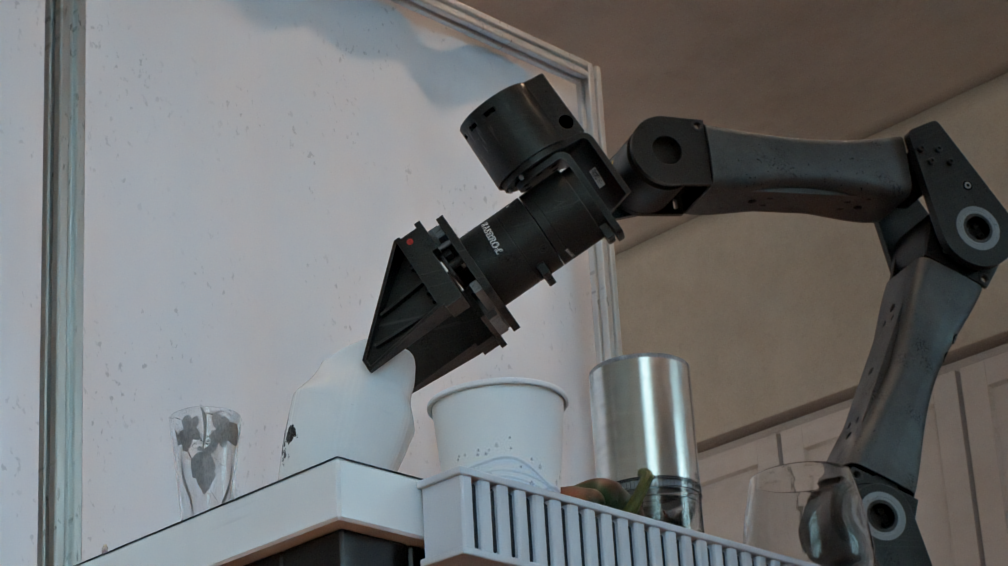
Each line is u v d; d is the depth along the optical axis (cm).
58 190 128.8
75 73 132.2
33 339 165.4
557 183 152.8
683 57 424.0
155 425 173.5
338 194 193.6
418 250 151.8
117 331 173.4
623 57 423.6
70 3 133.9
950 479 427.6
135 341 174.3
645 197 157.2
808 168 157.8
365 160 197.6
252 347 181.7
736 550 111.1
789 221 471.0
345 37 200.3
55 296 126.7
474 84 210.6
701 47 420.4
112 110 179.2
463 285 154.4
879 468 151.3
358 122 198.4
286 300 186.7
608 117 447.3
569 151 156.2
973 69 430.7
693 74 430.6
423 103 205.8
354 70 199.9
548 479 113.1
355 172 196.4
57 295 126.6
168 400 174.9
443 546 98.5
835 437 452.7
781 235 472.1
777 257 471.9
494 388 113.3
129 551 110.0
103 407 170.2
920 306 156.6
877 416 152.8
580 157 156.6
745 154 156.8
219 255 181.7
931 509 430.7
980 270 159.2
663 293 498.0
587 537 103.4
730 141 156.9
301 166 191.5
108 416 170.4
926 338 155.8
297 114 192.9
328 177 193.1
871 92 439.0
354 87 199.3
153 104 182.0
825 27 414.0
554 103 155.2
